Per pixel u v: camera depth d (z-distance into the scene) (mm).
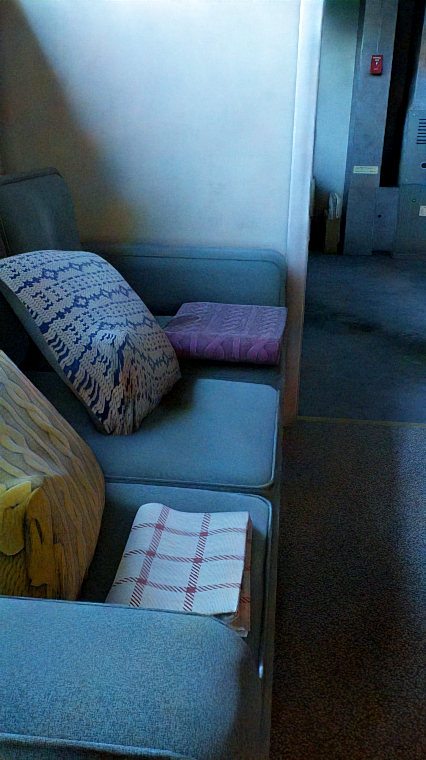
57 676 469
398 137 5135
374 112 4760
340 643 1337
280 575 1531
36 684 463
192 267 1943
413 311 3661
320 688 1232
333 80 5253
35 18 1929
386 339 3187
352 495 1860
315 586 1497
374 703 1203
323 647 1326
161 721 442
